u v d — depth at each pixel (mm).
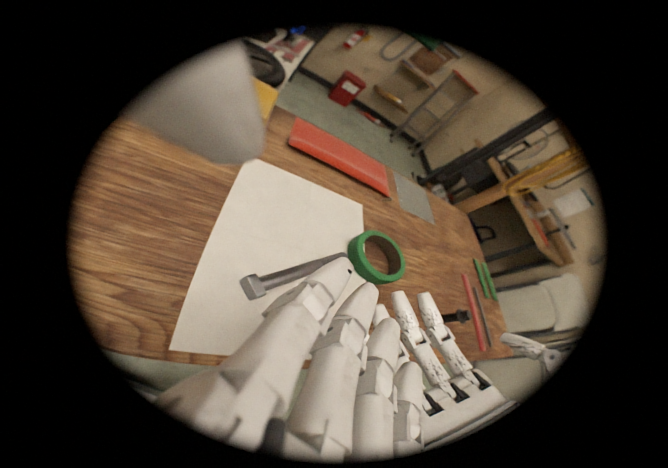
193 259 213
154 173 228
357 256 317
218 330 196
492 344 454
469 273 547
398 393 77
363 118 2986
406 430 60
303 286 68
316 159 410
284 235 289
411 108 3086
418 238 482
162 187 227
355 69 2607
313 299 66
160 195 222
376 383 64
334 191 394
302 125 437
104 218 181
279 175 336
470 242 651
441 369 142
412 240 463
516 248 1446
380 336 89
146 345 159
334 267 86
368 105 3078
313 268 266
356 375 58
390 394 69
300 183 354
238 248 245
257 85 357
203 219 238
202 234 230
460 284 493
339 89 2584
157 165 234
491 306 537
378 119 3278
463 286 497
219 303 208
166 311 180
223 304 210
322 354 61
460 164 479
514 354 1486
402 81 2725
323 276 78
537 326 1375
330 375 52
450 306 428
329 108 2540
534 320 1406
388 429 52
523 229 1932
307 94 2419
